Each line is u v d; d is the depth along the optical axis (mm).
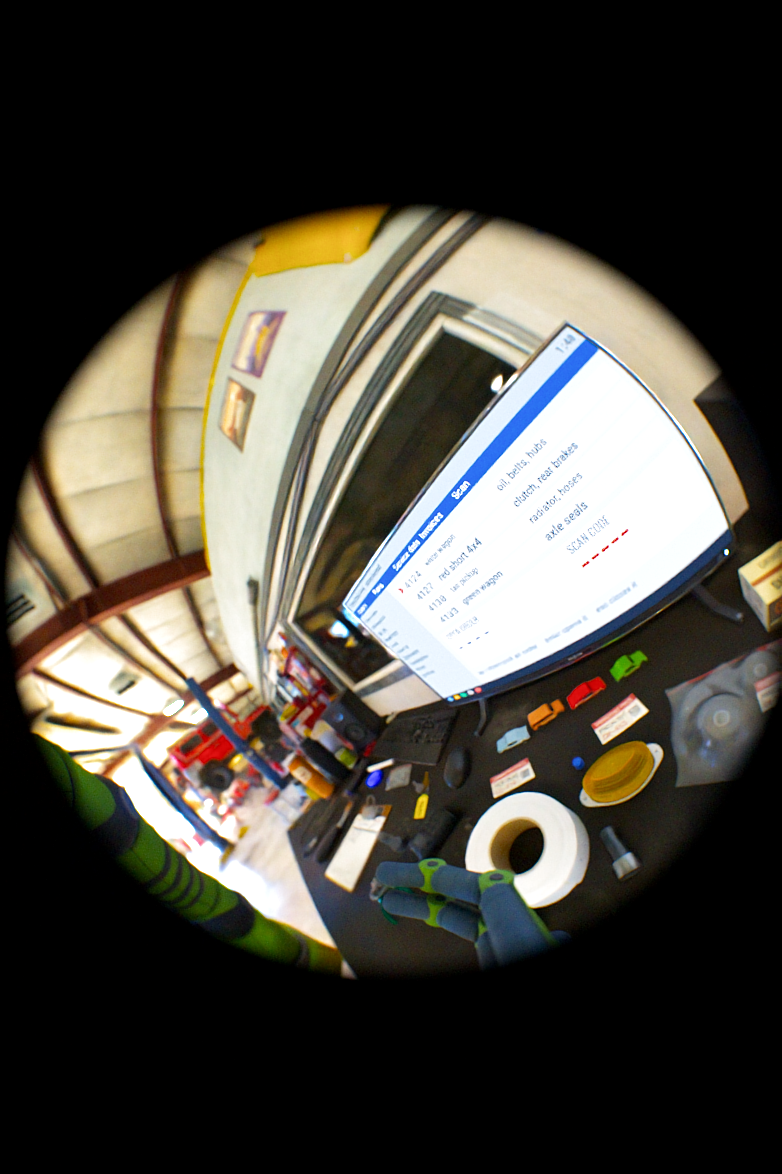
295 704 1628
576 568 257
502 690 427
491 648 394
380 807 409
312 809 589
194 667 5468
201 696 4090
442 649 457
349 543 2478
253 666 3860
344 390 643
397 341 455
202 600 4047
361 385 607
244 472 1173
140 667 2982
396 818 348
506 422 218
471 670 444
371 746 758
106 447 772
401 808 371
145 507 1710
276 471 1016
